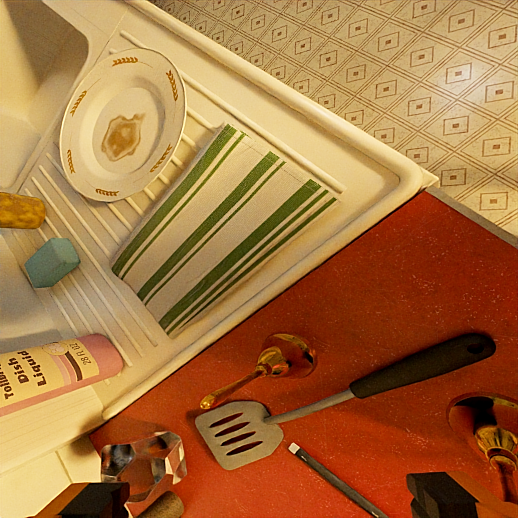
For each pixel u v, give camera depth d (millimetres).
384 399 286
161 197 412
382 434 287
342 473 305
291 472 331
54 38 857
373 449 291
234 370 365
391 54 1138
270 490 344
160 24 427
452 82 1047
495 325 246
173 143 385
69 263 499
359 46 1192
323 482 315
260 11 1401
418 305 272
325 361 312
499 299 245
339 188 307
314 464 312
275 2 1364
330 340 310
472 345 254
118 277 453
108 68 448
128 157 450
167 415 418
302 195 318
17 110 952
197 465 393
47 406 449
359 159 301
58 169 547
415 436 274
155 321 436
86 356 431
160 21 419
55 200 558
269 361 291
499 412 231
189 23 1603
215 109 384
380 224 287
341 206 310
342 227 309
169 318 408
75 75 846
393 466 283
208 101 390
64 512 73
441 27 1062
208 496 385
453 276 260
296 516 329
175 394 411
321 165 320
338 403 306
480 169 1011
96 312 500
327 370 312
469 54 1024
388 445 285
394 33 1133
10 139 830
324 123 309
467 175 1028
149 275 428
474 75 1018
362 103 1188
